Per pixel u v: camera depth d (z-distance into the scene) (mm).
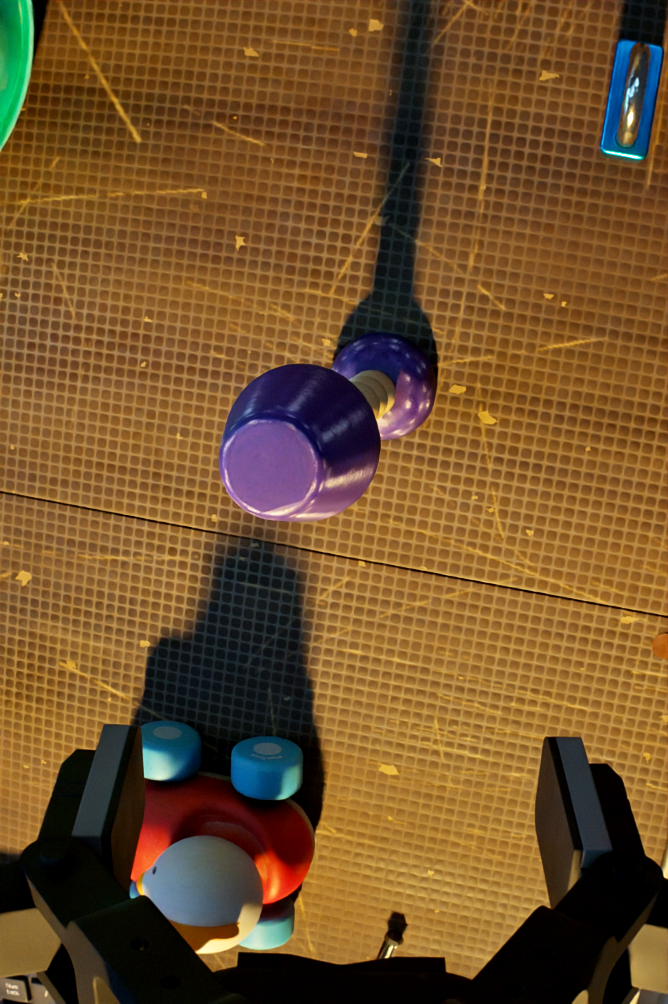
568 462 491
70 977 202
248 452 341
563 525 497
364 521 513
